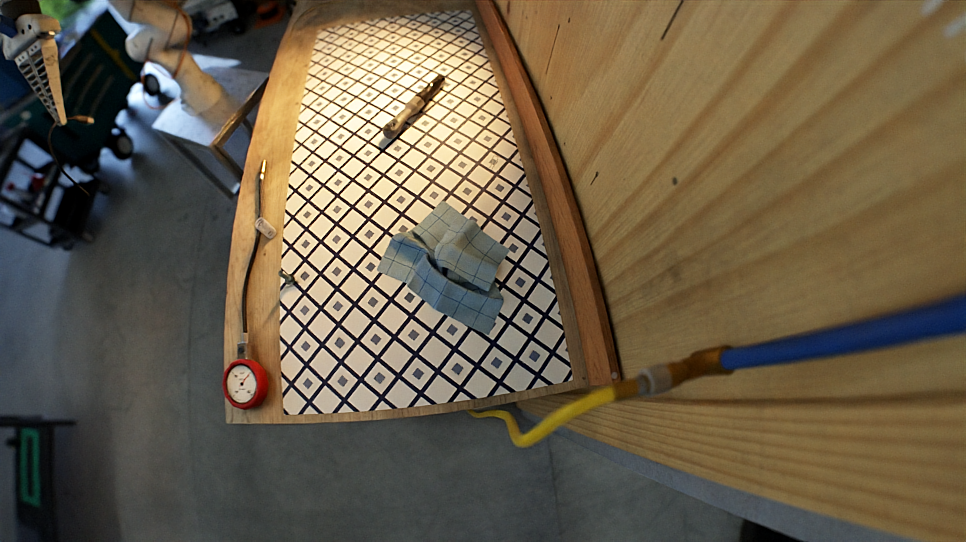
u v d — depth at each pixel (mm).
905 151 84
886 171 98
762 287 212
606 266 512
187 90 876
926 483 61
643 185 376
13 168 2001
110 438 1203
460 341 589
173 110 991
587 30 410
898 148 88
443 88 803
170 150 1891
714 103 229
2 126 1951
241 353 541
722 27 190
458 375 569
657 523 1159
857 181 118
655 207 359
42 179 1281
